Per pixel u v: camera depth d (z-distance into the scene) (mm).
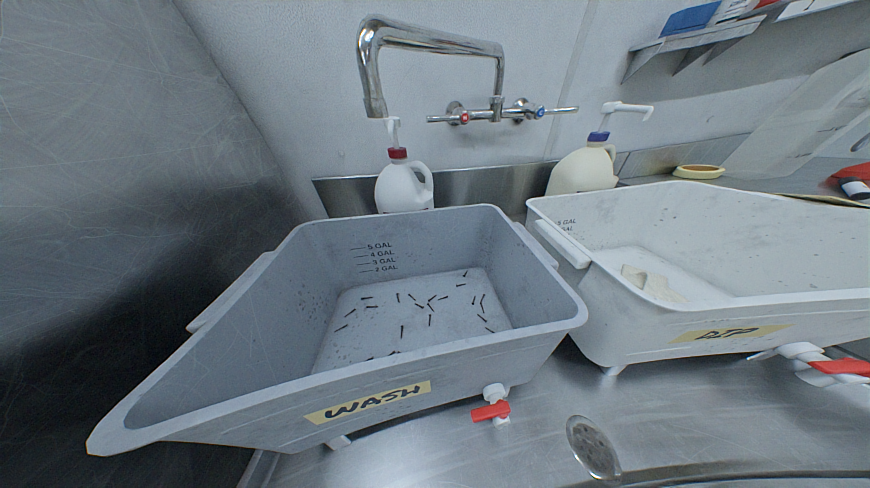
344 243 512
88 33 318
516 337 240
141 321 294
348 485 352
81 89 296
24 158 254
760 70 722
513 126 645
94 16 329
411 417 406
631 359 405
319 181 614
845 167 721
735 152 785
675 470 372
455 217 533
